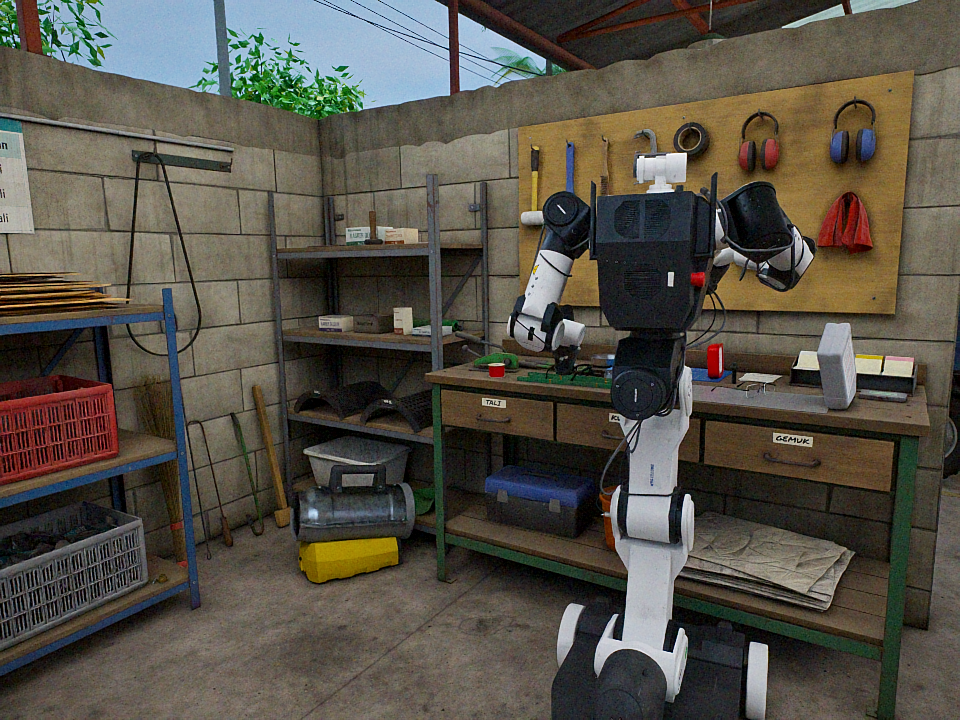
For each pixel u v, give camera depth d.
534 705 1.874
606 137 2.541
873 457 1.698
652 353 1.447
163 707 1.894
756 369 2.368
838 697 1.884
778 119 2.205
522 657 2.101
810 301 2.229
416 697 1.918
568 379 2.262
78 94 2.430
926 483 2.148
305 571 2.713
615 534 1.706
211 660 2.115
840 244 2.096
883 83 2.032
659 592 1.640
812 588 1.929
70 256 2.448
